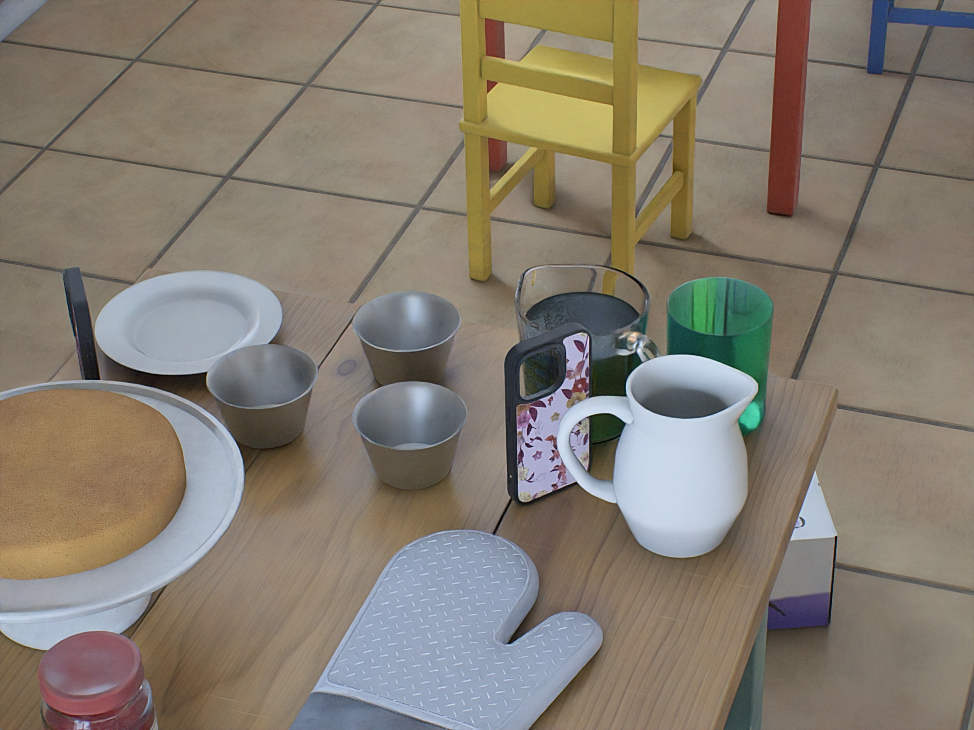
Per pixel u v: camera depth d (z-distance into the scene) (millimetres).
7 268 3461
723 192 3600
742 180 3631
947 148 3702
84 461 1571
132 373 1888
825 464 2996
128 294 1961
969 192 3581
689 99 3335
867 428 3061
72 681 1405
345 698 1518
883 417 3082
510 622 1590
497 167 3665
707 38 4060
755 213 3543
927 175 3629
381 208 3585
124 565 1523
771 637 2712
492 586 1612
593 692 1551
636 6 3026
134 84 3965
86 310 1707
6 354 3264
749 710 1967
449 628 1575
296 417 1780
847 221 3516
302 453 1789
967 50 3995
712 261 3428
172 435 1598
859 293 3343
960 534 2867
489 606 1596
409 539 1695
